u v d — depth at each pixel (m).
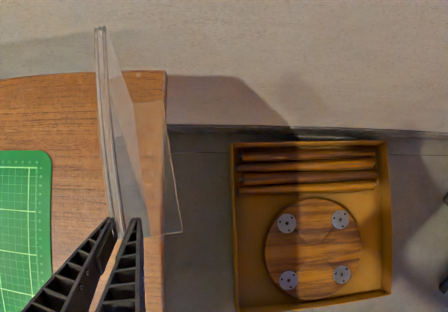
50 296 0.127
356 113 0.885
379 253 1.091
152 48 0.528
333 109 0.855
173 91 0.730
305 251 1.053
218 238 1.069
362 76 0.633
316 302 1.035
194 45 0.523
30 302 0.118
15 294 0.370
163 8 0.416
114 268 0.143
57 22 0.422
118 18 0.432
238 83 0.688
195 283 1.046
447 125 0.971
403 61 0.549
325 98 0.772
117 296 0.134
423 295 1.085
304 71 0.622
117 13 0.420
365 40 0.489
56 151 0.402
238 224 1.075
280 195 1.095
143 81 0.421
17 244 0.380
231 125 1.016
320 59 0.568
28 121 0.404
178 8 0.418
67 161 0.401
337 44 0.509
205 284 1.047
